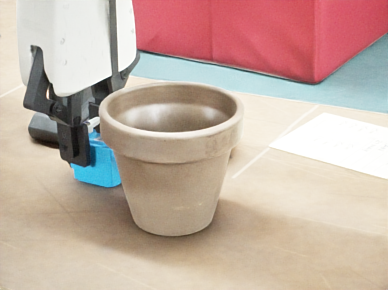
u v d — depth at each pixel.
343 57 1.236
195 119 0.927
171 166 0.846
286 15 1.177
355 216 0.919
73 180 0.990
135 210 0.890
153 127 0.929
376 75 1.217
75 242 0.886
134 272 0.842
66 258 0.863
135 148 0.839
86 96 1.070
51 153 1.044
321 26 1.169
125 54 0.962
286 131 1.083
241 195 0.957
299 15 1.168
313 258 0.857
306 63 1.183
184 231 0.888
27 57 0.916
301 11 1.165
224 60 1.244
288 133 1.078
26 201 0.954
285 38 1.186
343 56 1.235
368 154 1.027
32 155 1.041
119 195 0.961
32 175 1.001
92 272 0.843
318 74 1.188
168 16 1.259
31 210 0.938
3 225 0.915
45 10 0.887
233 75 1.225
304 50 1.178
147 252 0.869
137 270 0.844
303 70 1.189
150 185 0.861
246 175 0.994
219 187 0.889
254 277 0.832
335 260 0.853
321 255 0.861
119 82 0.977
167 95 0.929
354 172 0.996
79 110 0.944
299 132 1.077
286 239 0.885
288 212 0.927
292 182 0.979
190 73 1.233
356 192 0.959
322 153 1.031
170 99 0.930
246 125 1.098
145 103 0.926
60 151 0.969
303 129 1.083
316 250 0.868
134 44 0.969
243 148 1.048
